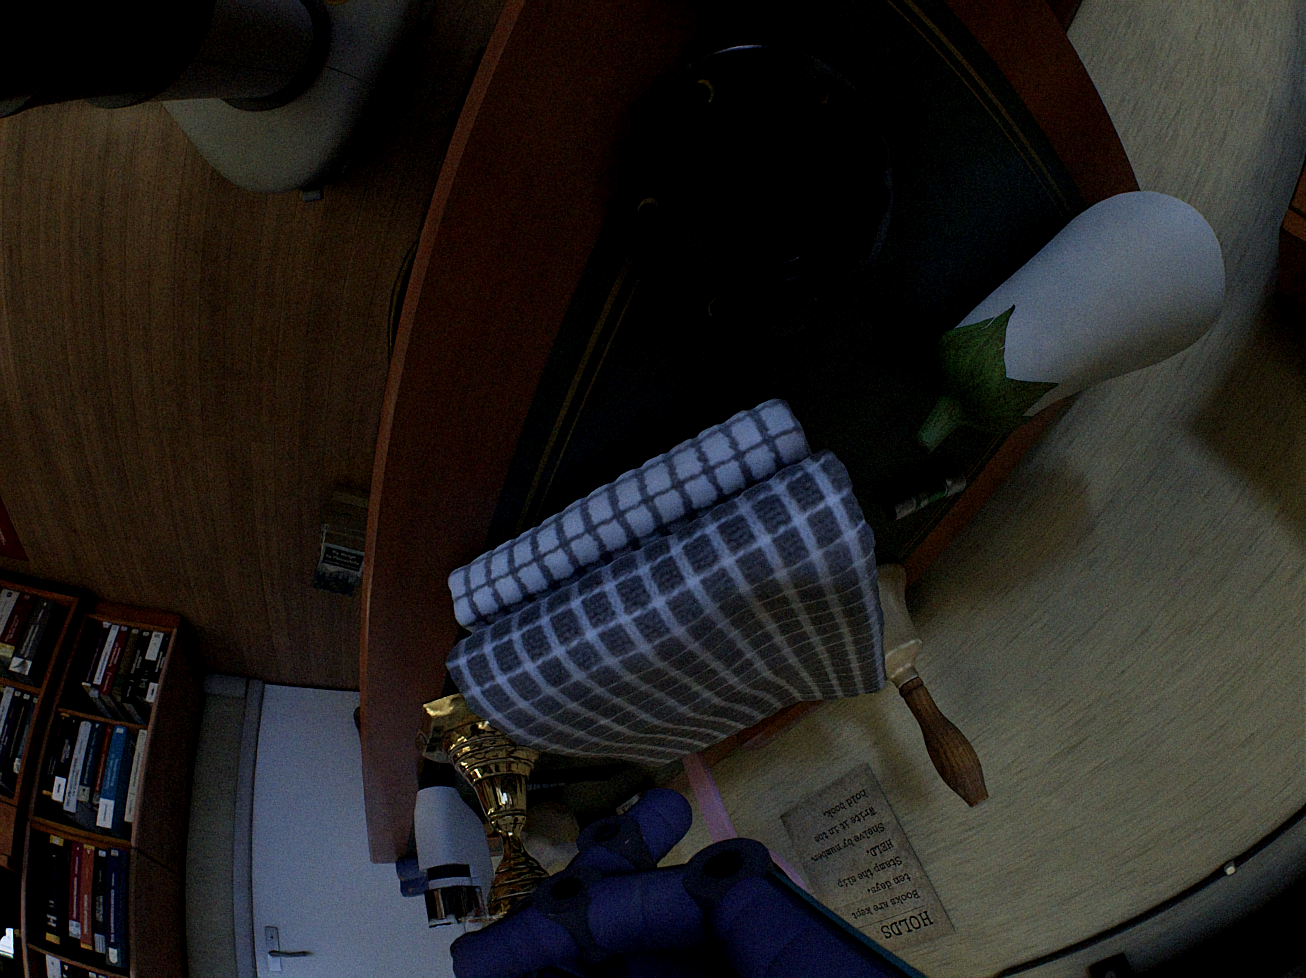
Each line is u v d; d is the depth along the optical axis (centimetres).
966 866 27.5
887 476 24.6
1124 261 12.8
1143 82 19.6
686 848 55.9
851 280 14.1
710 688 18.1
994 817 27.1
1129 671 21.9
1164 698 19.5
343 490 115.1
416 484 16.4
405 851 47.7
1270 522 15.4
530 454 17.0
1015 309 15.6
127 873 59.0
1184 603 19.7
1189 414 20.4
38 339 58.7
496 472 17.2
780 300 13.8
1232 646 16.4
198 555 111.4
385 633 20.8
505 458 16.9
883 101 11.9
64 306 58.9
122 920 48.4
